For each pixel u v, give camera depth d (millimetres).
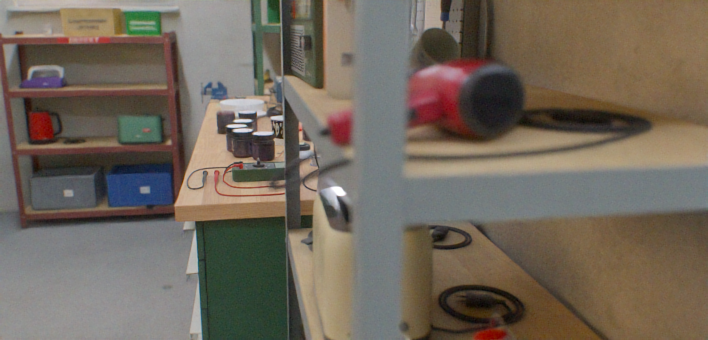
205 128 2355
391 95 456
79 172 4176
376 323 503
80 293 2985
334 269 859
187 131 4301
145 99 4198
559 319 1000
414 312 882
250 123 2026
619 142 606
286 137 1360
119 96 4164
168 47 3759
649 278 859
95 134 4200
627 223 904
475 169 497
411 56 1058
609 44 929
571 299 1069
